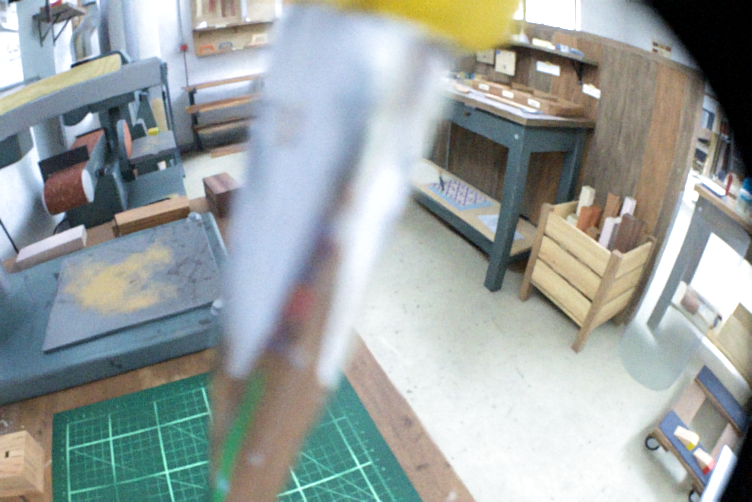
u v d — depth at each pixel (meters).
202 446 0.319
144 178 1.299
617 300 1.364
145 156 1.063
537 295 1.762
